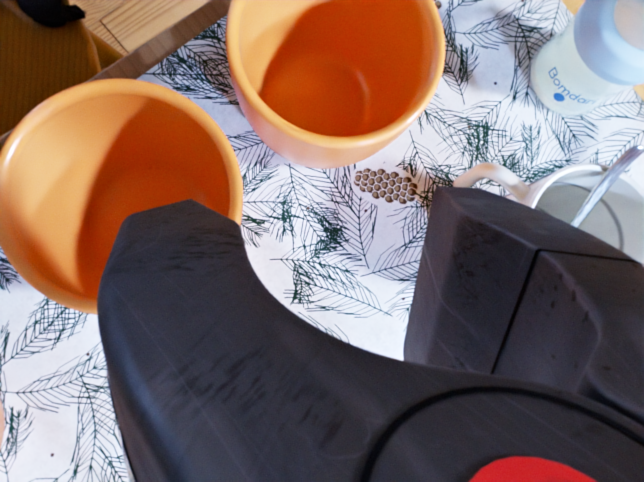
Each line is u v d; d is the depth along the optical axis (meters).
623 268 0.090
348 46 0.365
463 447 0.057
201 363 0.065
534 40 0.404
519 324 0.102
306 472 0.053
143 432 0.059
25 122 0.258
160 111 0.286
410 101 0.311
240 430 0.057
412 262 0.375
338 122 0.372
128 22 1.151
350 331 0.363
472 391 0.064
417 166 0.384
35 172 0.280
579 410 0.062
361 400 0.062
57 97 0.261
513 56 0.402
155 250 0.094
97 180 0.335
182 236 0.100
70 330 0.342
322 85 0.374
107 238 0.344
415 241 0.377
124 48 1.146
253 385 0.063
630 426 0.061
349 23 0.348
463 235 0.115
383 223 0.376
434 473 0.054
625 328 0.076
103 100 0.274
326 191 0.374
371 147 0.286
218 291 0.079
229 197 0.291
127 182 0.349
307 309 0.362
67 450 0.333
